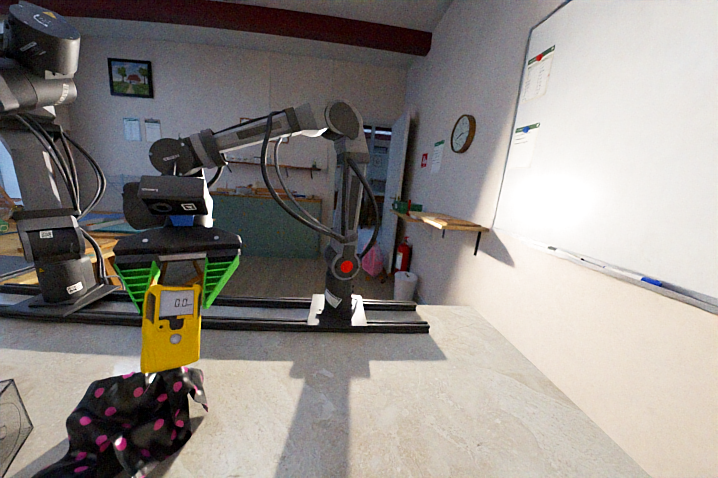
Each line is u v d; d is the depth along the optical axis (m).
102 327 0.413
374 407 0.317
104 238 1.287
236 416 0.286
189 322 0.246
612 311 0.686
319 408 0.309
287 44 2.795
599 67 0.747
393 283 2.742
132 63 2.855
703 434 0.463
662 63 0.580
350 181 0.430
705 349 0.483
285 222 3.121
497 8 1.319
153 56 2.872
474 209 1.467
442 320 0.548
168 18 2.152
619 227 0.676
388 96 3.261
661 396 0.550
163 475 0.217
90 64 2.815
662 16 0.575
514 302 1.089
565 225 0.851
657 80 0.591
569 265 0.837
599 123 0.746
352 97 3.221
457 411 0.319
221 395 0.312
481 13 1.482
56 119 2.786
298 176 3.408
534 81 1.024
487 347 0.462
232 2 2.121
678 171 0.547
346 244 0.442
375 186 6.214
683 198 0.536
